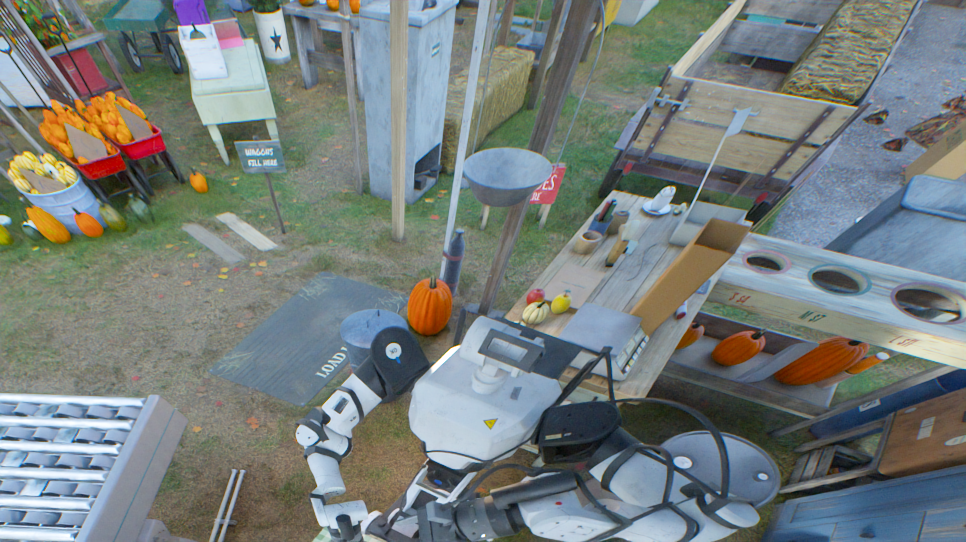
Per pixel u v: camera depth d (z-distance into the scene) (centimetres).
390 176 242.1
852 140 274.4
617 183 248.1
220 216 253.8
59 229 235.7
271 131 257.9
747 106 160.3
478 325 38.6
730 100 160.7
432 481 93.0
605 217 121.6
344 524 58.4
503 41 266.6
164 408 114.6
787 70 216.5
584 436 45.8
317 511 60.0
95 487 98.2
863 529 128.2
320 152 278.1
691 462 101.4
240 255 239.5
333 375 203.4
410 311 196.1
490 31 266.0
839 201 249.9
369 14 175.2
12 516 95.2
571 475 30.2
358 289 226.5
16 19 209.6
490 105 255.4
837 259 130.6
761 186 181.4
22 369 208.4
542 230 243.8
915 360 201.4
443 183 262.8
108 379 204.9
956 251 170.6
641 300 108.7
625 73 311.8
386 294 224.7
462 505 40.4
